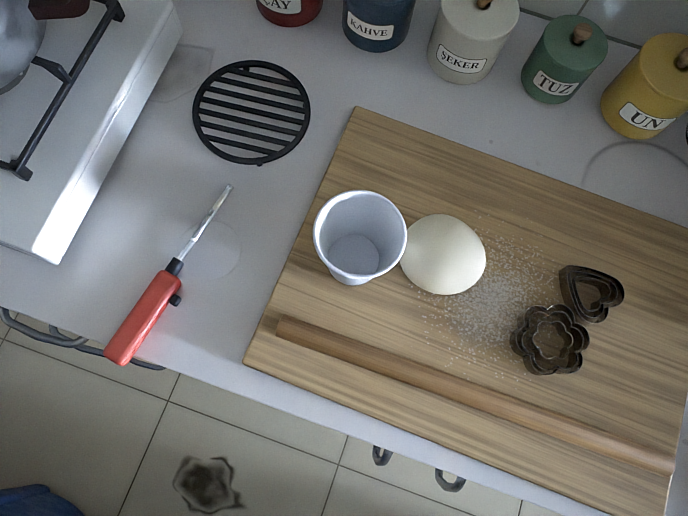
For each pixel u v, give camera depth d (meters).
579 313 0.557
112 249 0.584
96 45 0.557
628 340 0.565
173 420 1.347
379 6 0.594
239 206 0.605
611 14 0.667
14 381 1.355
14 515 1.038
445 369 0.547
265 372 0.539
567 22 0.608
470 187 0.608
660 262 0.593
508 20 0.587
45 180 0.529
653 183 0.639
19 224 0.515
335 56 0.670
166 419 1.346
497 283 0.576
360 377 0.541
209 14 0.679
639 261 0.592
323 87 0.656
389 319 0.560
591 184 0.635
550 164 0.640
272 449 1.338
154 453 1.322
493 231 0.594
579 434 0.512
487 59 0.620
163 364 0.551
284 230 0.600
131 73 0.570
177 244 0.589
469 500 1.325
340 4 0.693
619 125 0.643
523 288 0.577
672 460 0.510
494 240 0.591
